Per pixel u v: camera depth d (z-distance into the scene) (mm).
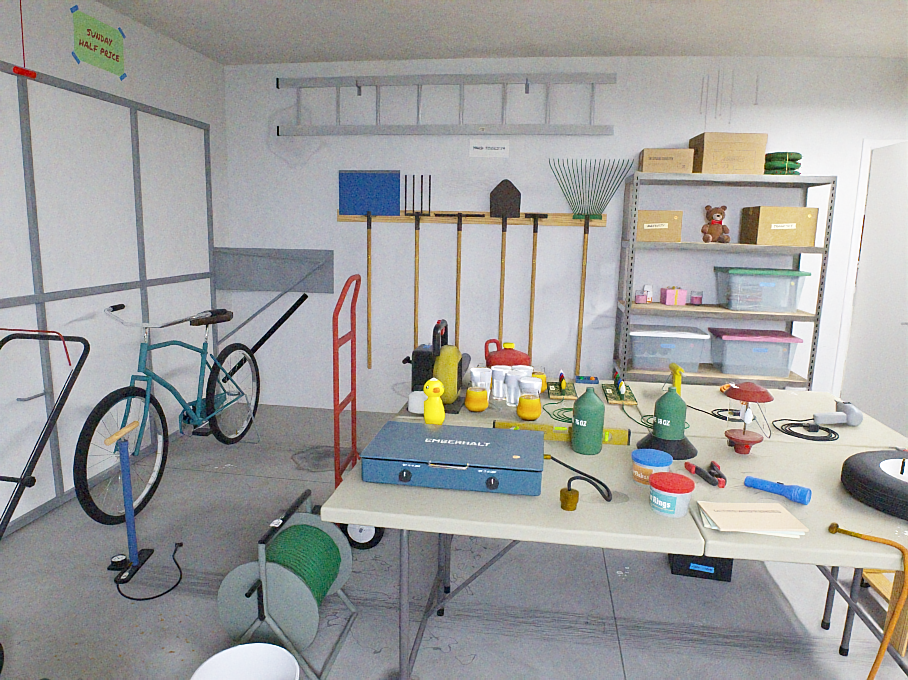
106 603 2276
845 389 4167
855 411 2197
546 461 1838
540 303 4445
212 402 3631
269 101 4490
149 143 3651
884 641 1325
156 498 3180
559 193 4289
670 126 4100
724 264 4201
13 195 2709
